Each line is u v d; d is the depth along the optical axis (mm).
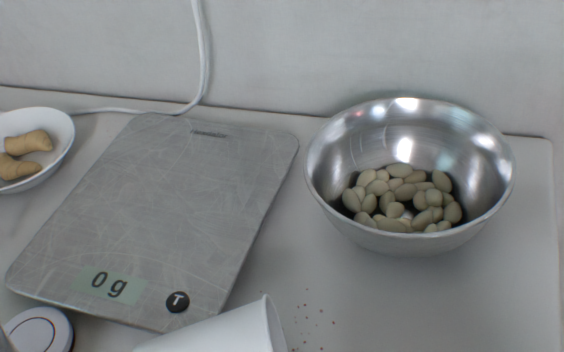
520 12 478
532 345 391
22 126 619
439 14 501
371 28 529
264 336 333
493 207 393
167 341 355
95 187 529
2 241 520
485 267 442
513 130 562
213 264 448
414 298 429
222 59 606
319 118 599
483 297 423
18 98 692
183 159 544
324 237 481
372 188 490
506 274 435
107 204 511
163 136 574
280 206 513
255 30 568
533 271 434
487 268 441
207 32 587
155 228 483
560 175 583
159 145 564
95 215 503
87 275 454
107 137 616
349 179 505
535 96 529
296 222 497
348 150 506
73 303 436
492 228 468
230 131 567
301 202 513
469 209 467
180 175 528
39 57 685
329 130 484
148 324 415
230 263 447
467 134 478
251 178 514
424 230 447
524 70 514
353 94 588
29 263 471
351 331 415
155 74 649
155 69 644
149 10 589
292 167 548
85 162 589
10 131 617
